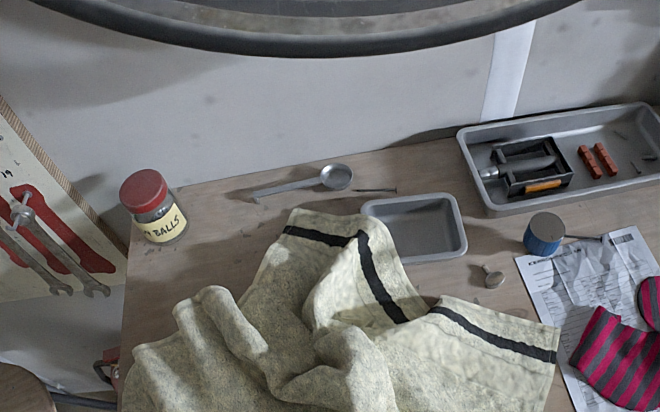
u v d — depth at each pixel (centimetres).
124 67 43.5
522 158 56.3
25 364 107.5
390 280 47.2
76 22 38.3
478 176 51.4
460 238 47.8
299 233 52.8
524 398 39.5
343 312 46.0
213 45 29.2
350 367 35.0
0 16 35.5
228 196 57.9
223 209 56.7
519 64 51.1
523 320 44.1
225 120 51.8
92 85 44.4
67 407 129.7
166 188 50.0
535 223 45.4
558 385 40.2
